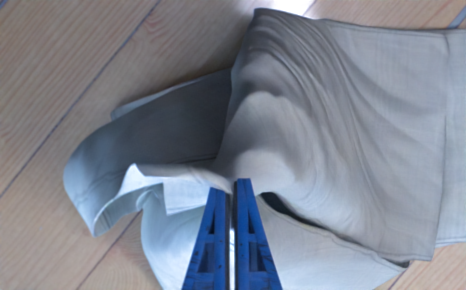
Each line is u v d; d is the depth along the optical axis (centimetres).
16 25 65.0
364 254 60.9
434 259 68.8
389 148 65.9
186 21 66.0
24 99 65.5
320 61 56.8
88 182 52.9
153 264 57.2
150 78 66.1
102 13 65.4
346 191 56.5
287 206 54.5
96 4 65.4
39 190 66.0
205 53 66.3
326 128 52.5
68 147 66.0
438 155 66.4
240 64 47.3
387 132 66.0
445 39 66.3
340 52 64.6
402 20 67.2
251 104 43.5
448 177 67.7
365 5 66.9
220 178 38.2
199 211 46.1
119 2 65.5
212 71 66.4
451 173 67.6
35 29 65.1
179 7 65.9
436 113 66.3
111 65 65.8
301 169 46.3
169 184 39.1
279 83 46.6
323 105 53.3
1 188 65.8
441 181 66.8
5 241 66.1
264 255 36.1
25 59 65.2
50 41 65.3
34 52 65.3
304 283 58.8
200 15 66.0
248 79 45.4
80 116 65.9
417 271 68.8
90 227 54.2
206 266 36.9
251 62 47.0
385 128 65.9
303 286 59.3
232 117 43.3
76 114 65.8
